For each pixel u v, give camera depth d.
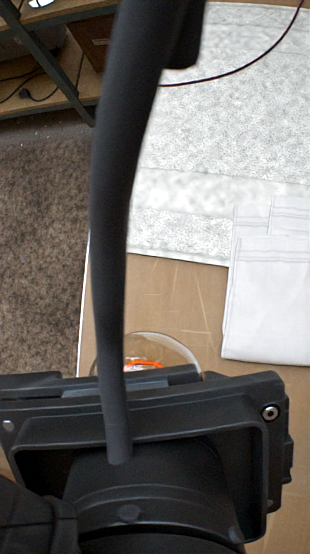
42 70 1.203
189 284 0.365
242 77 0.387
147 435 0.115
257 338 0.331
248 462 0.137
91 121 1.271
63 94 1.156
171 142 0.391
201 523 0.084
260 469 0.122
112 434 0.107
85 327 0.380
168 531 0.082
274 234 0.343
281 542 0.297
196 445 0.122
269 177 0.361
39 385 0.149
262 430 0.115
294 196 0.352
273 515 0.305
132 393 0.136
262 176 0.363
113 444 0.107
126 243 0.074
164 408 0.130
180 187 0.379
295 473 0.309
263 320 0.335
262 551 0.299
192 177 0.378
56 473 0.137
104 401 0.106
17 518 0.056
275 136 0.367
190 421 0.119
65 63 1.184
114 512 0.085
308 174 0.353
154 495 0.091
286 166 0.359
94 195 0.062
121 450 0.106
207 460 0.117
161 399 0.131
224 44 0.400
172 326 0.361
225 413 0.121
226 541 0.083
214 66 0.397
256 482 0.130
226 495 0.106
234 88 0.387
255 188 0.362
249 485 0.140
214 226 0.365
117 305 0.084
